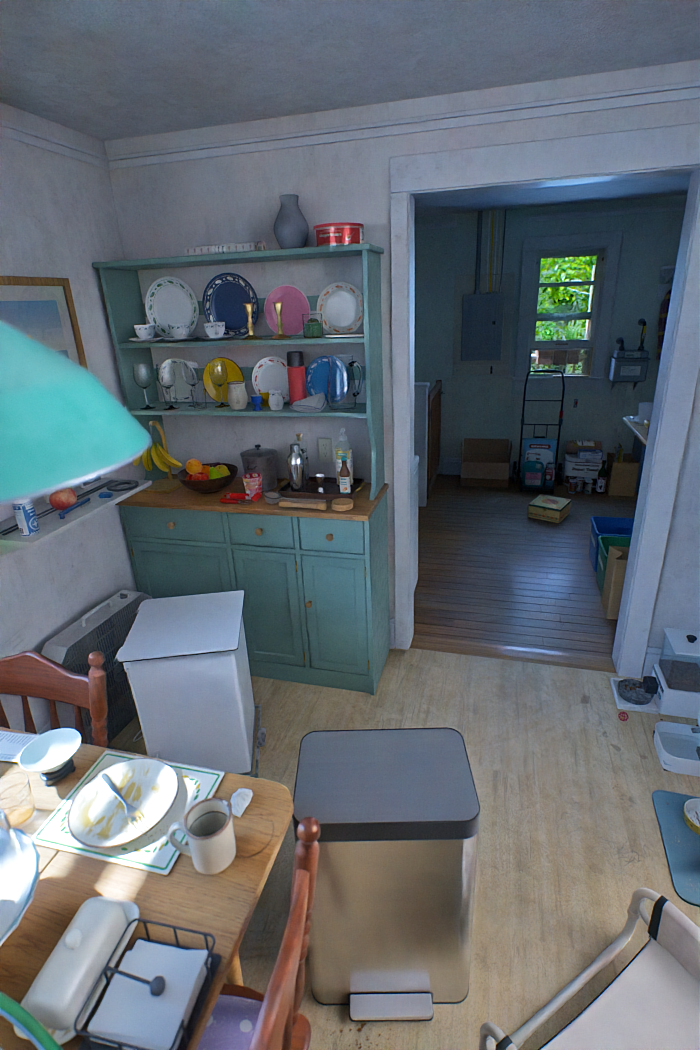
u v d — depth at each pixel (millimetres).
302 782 1262
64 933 831
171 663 1834
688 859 1710
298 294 2271
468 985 1395
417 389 4350
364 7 1323
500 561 3680
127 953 822
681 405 2061
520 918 1572
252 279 2326
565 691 2457
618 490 4759
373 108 1985
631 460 4836
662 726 2153
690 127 1759
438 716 2343
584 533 4050
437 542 4007
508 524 4266
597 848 1760
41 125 1971
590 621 2969
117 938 858
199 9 1300
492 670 2615
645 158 1817
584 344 4822
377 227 2126
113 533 2474
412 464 2521
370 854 1188
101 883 957
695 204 1846
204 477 2400
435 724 2300
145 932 879
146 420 2564
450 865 1199
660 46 1607
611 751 2127
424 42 1518
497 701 2414
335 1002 1390
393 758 1317
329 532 2230
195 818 992
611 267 4515
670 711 2274
